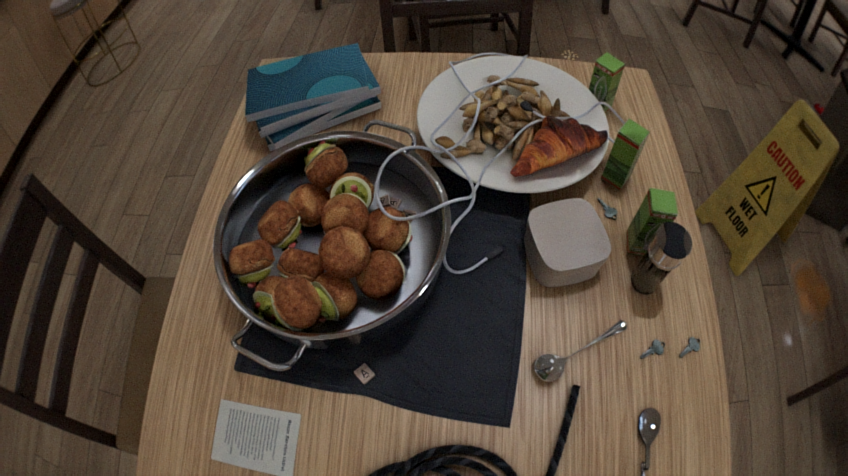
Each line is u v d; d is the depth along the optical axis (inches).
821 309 51.58
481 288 24.45
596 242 23.16
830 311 51.22
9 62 63.36
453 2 47.14
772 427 44.01
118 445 30.01
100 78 86.73
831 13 76.58
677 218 26.30
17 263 23.55
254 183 24.83
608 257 25.13
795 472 39.94
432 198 24.82
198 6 98.44
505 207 27.02
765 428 44.14
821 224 59.48
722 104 73.85
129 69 86.74
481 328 23.32
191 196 65.91
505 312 23.71
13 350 51.85
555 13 87.80
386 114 31.30
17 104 69.26
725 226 56.26
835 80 82.20
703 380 21.02
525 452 19.99
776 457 41.74
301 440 20.55
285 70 29.94
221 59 84.05
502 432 20.57
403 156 24.95
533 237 23.38
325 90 28.56
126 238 62.43
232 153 30.17
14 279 23.09
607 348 22.43
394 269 22.53
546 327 23.22
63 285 58.27
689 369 21.42
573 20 86.49
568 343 22.71
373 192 25.57
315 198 25.12
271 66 30.32
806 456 40.73
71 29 82.60
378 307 23.80
